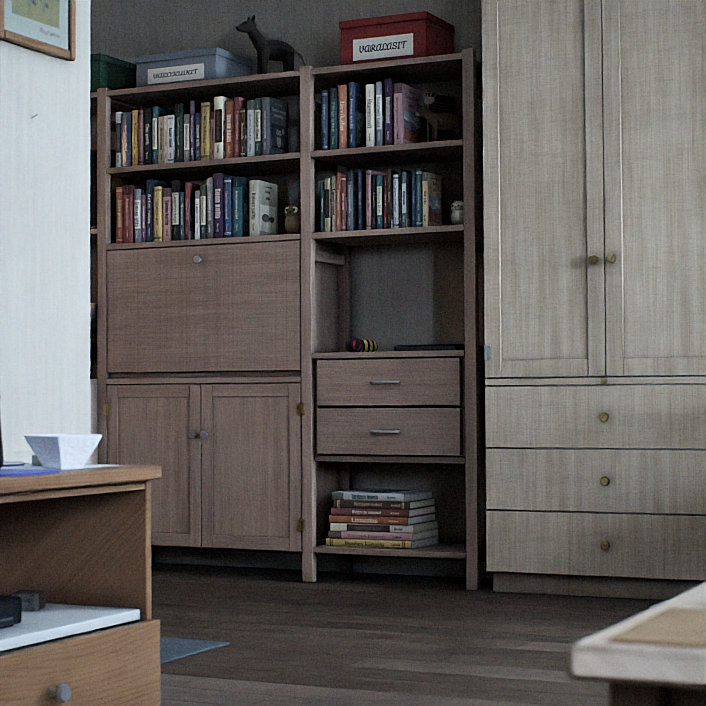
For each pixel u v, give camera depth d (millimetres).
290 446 5431
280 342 5457
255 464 5494
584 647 1147
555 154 4972
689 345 4776
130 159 5781
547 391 4961
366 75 5450
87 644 2403
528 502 4981
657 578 4799
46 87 3027
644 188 4846
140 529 2592
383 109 5368
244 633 4224
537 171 4997
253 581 5413
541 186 4990
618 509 4855
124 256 5742
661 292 4817
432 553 5196
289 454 5432
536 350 4986
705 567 4735
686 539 4762
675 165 4806
